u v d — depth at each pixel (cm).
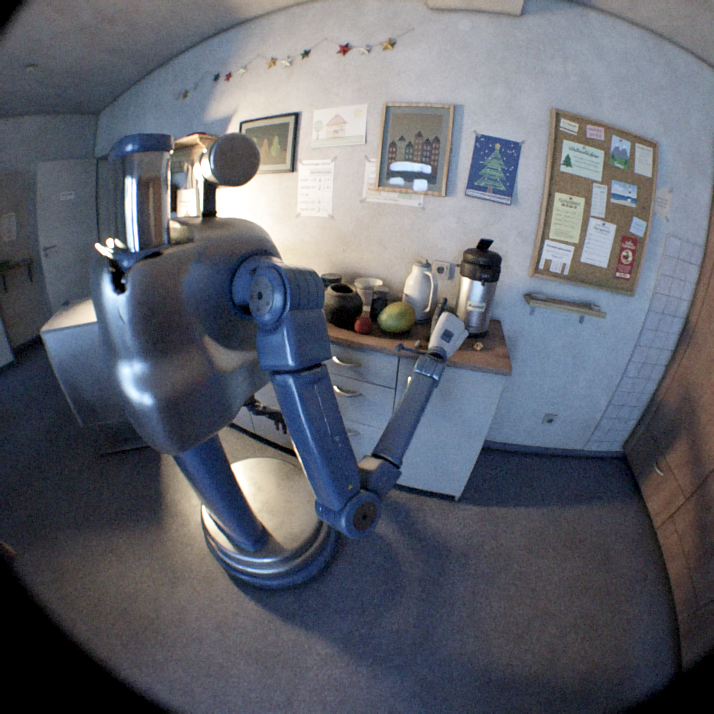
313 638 46.8
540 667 28.9
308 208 139.1
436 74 104.6
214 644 29.8
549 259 117.4
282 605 58.1
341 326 110.0
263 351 44.6
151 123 149.0
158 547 60.1
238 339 51.3
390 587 74.2
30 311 129.8
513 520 106.2
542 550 86.8
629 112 86.0
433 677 33.3
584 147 96.9
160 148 30.2
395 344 100.6
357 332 106.6
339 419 48.0
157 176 31.7
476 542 95.9
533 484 127.4
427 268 115.5
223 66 123.1
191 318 39.3
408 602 67.6
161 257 33.5
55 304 154.7
